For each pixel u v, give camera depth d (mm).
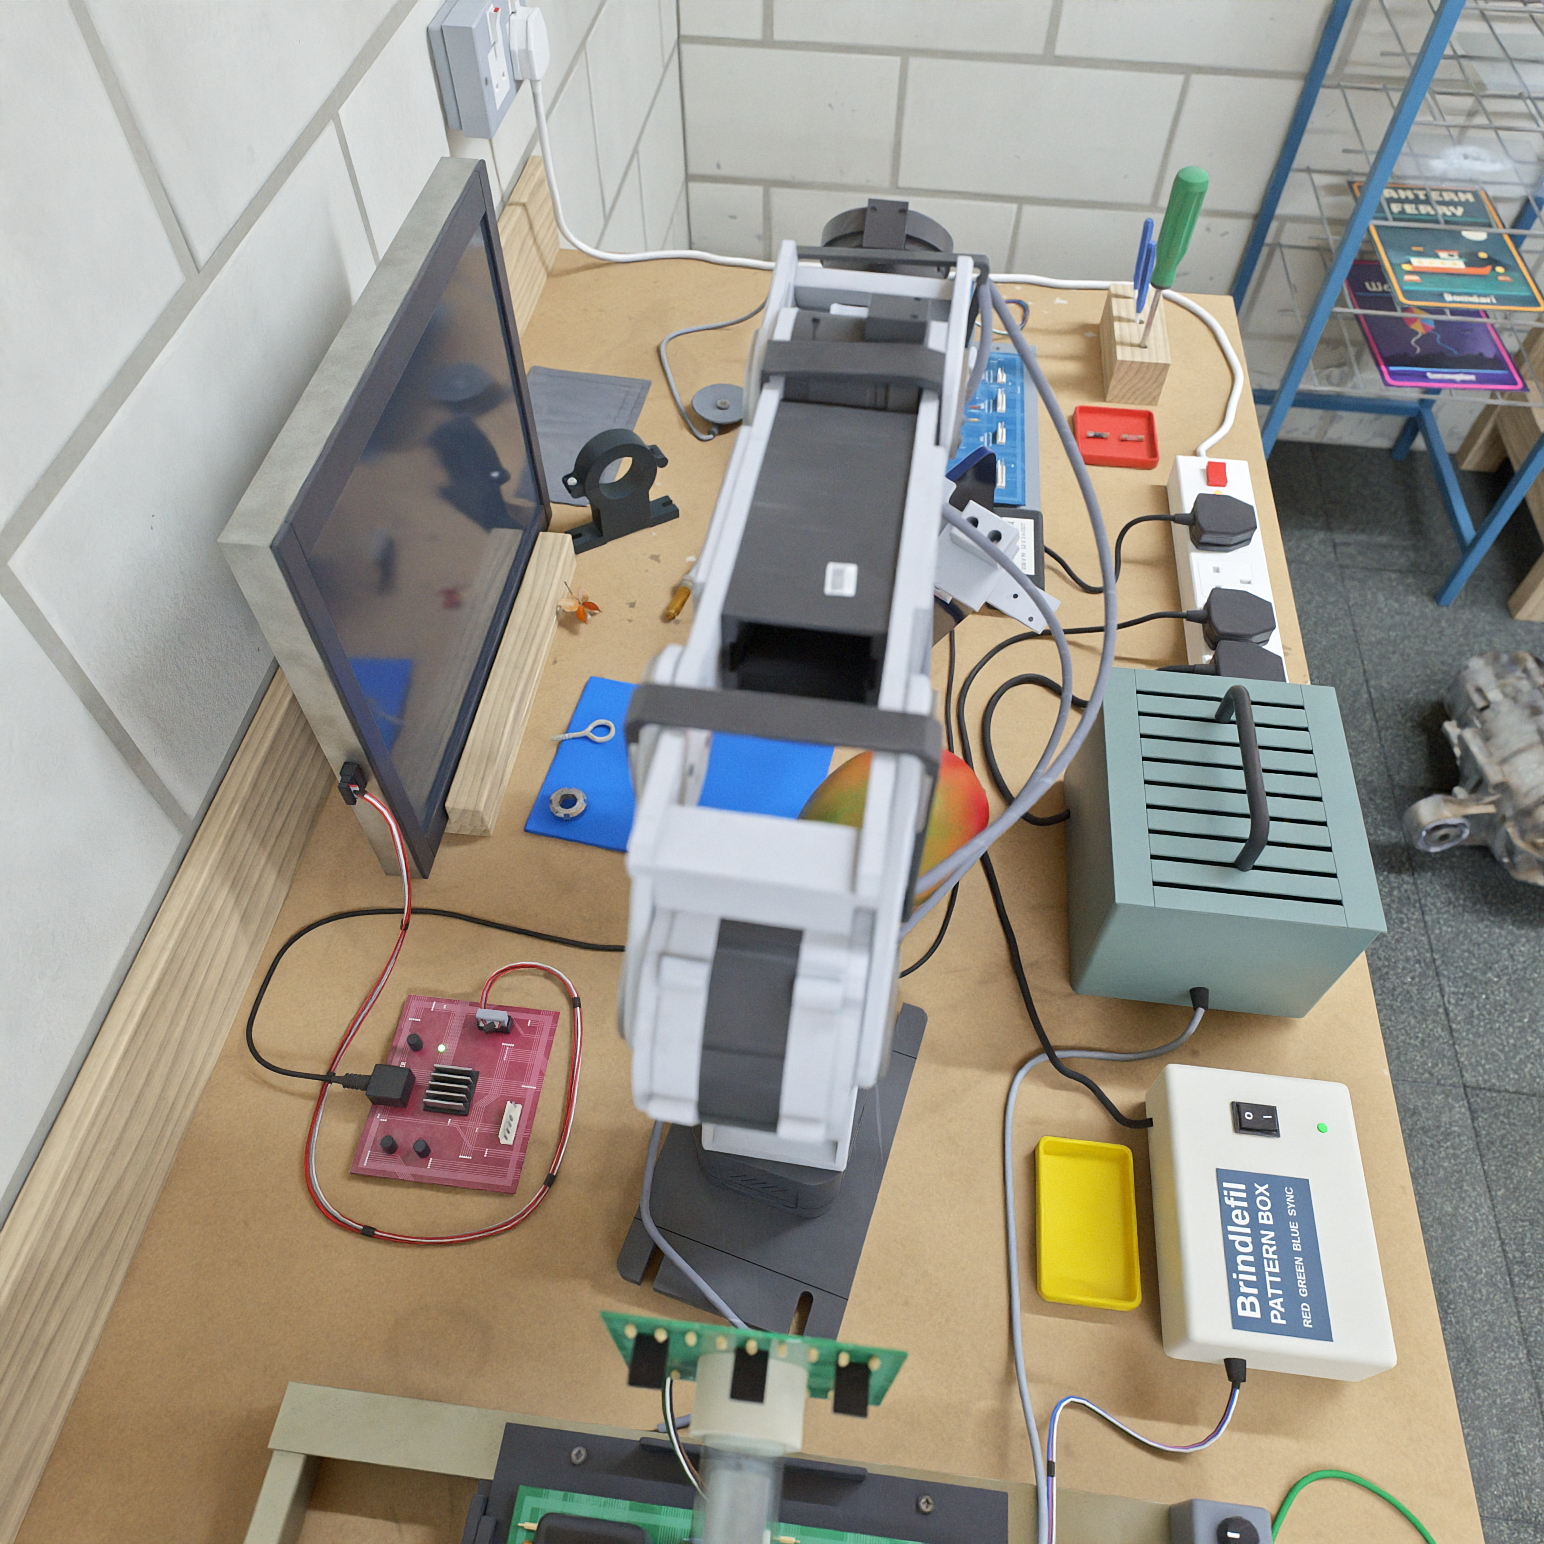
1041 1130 705
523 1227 669
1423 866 1756
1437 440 2164
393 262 689
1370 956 1666
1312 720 734
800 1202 640
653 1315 642
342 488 606
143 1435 606
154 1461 600
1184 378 1151
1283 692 748
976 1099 716
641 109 1683
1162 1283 638
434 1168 682
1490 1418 1322
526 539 950
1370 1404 618
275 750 760
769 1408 392
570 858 817
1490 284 1703
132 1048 635
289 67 729
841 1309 632
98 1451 602
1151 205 2010
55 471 560
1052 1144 691
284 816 782
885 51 1865
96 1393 618
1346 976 767
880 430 407
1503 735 1657
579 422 1100
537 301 1223
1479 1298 1397
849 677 376
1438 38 1379
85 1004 622
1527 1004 1624
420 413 707
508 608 910
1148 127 1909
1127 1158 682
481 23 931
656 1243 636
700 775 350
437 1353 630
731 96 1948
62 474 565
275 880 778
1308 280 2083
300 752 795
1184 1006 753
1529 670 1721
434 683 776
